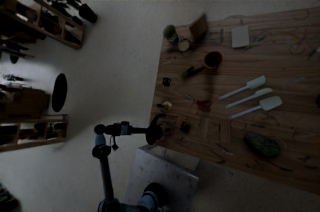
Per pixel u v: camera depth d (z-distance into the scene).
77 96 2.553
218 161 0.734
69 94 2.671
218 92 0.766
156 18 1.918
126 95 2.030
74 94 2.600
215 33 0.803
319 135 0.574
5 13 1.749
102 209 0.531
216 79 0.777
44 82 3.150
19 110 2.744
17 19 1.861
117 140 2.027
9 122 1.871
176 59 0.899
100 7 2.495
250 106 0.692
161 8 1.896
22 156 3.290
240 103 0.713
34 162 3.018
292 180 0.598
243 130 0.696
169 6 1.842
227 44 0.768
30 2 3.936
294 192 1.134
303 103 0.606
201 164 1.004
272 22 0.684
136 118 1.912
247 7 1.419
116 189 1.951
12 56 4.144
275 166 0.628
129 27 2.130
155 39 1.893
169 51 0.928
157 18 1.911
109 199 0.501
